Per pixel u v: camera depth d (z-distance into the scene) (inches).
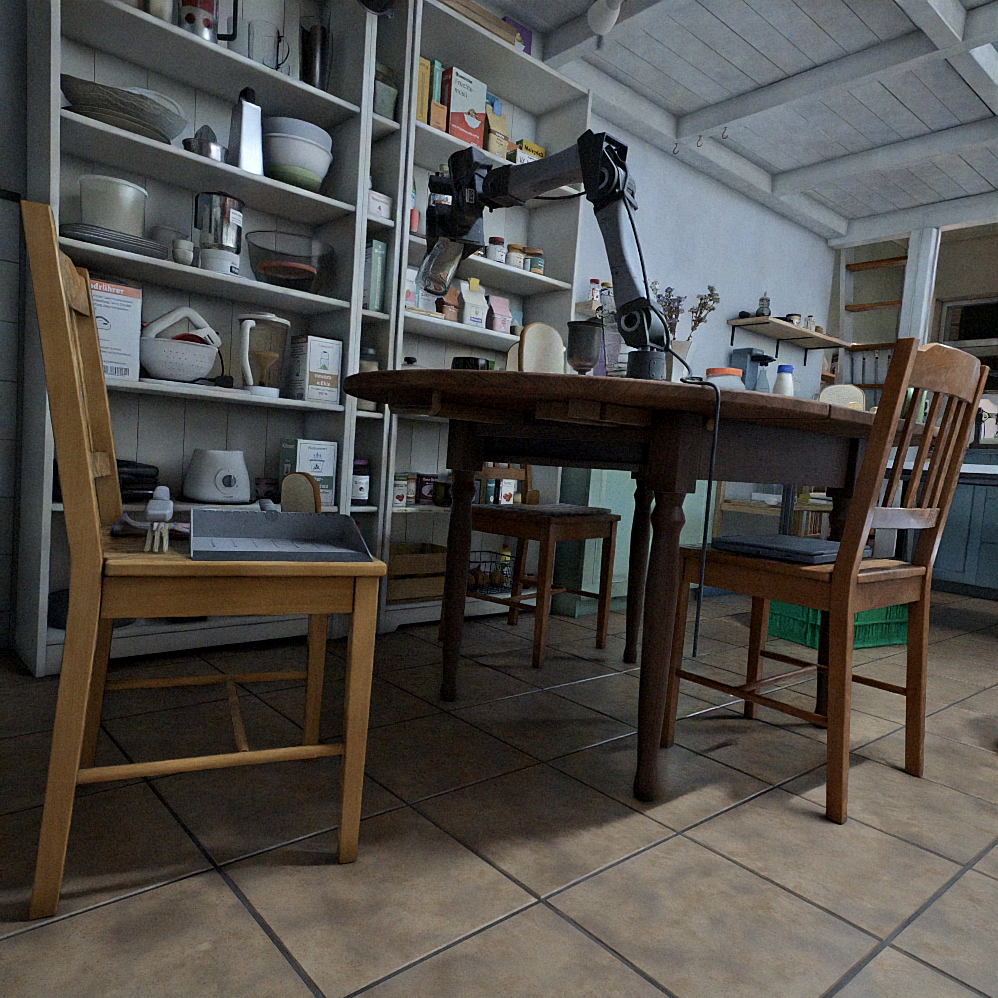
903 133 137.96
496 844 46.48
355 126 88.18
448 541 70.88
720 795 56.00
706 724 71.11
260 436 93.88
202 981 33.53
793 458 63.64
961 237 304.78
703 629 112.99
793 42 111.58
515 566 105.05
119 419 83.08
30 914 36.87
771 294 173.37
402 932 37.61
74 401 35.45
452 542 70.46
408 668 81.93
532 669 84.81
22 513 77.04
